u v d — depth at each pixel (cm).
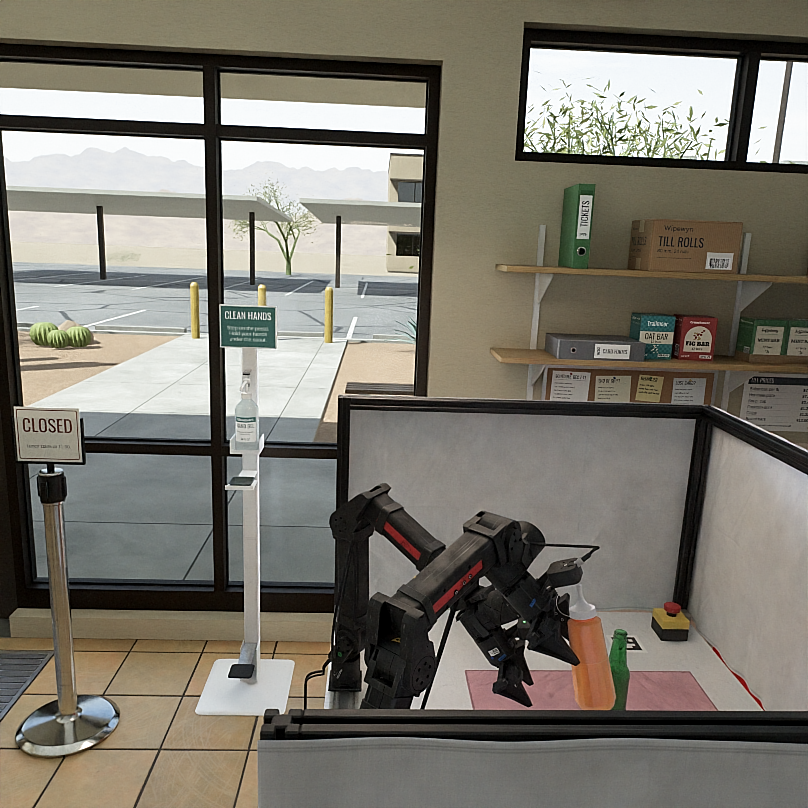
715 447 180.0
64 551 248.1
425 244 296.8
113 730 261.1
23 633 319.9
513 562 112.2
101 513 466.6
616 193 288.0
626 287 296.4
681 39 283.3
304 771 54.1
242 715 273.5
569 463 184.6
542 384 303.6
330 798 54.8
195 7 267.5
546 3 271.7
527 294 295.5
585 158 291.8
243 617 325.1
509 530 111.2
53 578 247.8
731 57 291.2
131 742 256.7
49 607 325.7
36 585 326.1
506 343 299.6
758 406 309.5
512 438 182.2
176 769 244.6
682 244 267.8
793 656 145.9
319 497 511.8
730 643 168.9
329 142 289.9
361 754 54.3
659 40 283.1
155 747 254.7
